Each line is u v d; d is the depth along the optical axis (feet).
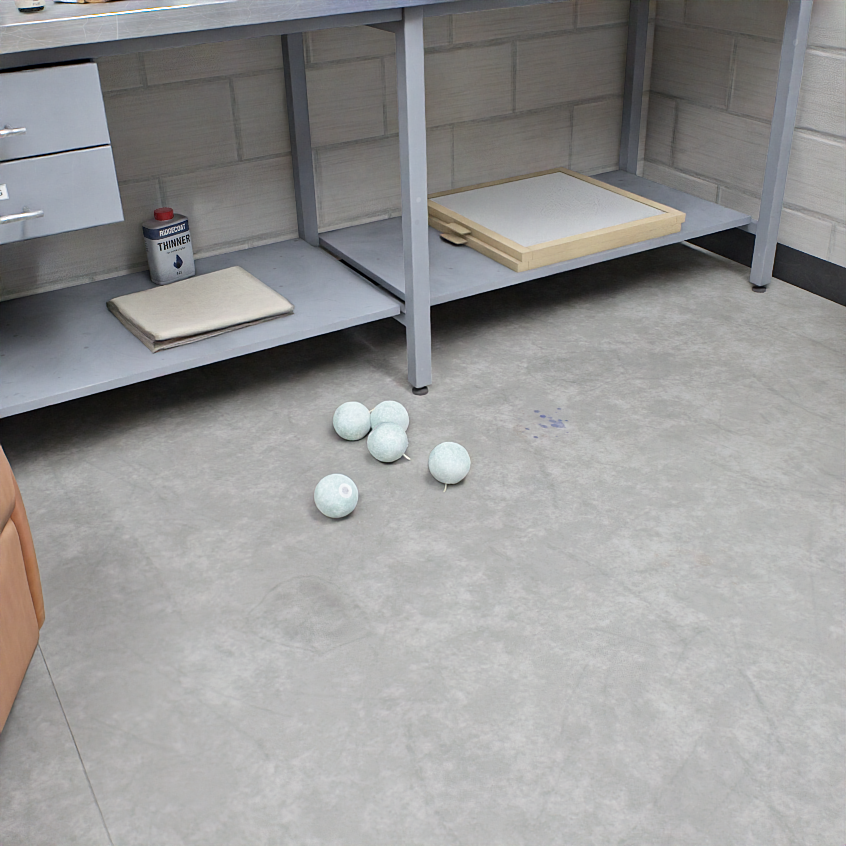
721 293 8.861
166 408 7.337
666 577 5.506
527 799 4.261
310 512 6.143
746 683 4.802
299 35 7.672
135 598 5.484
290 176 8.365
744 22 8.654
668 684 4.813
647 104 9.948
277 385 7.597
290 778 4.394
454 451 6.235
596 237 7.910
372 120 8.524
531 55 9.040
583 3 9.082
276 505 6.219
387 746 4.535
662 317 8.457
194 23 5.342
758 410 7.058
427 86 8.649
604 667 4.925
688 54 9.314
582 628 5.173
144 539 5.952
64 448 6.887
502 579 5.535
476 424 7.005
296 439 6.901
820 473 6.346
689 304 8.674
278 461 6.662
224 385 7.623
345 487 5.966
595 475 6.404
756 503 6.085
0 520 4.267
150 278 7.790
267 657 5.056
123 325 7.015
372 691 4.833
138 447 6.870
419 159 6.536
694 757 4.426
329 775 4.402
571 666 4.938
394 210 9.006
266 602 5.425
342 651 5.078
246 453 6.761
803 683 4.789
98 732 4.654
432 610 5.329
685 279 9.161
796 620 5.173
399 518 6.062
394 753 4.499
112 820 4.226
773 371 7.559
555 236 7.926
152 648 5.136
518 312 8.631
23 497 6.377
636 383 7.457
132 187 7.743
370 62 8.293
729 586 5.424
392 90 8.500
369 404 7.299
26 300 7.484
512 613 5.290
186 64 7.556
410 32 6.128
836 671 4.850
